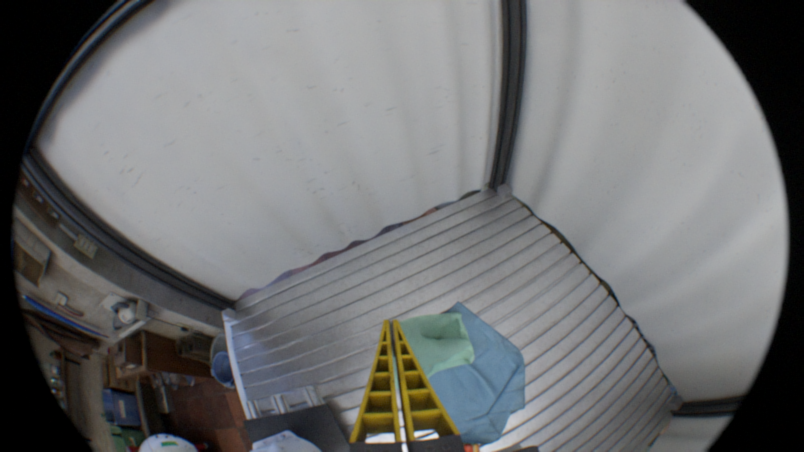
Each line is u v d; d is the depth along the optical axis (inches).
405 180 23.01
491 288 22.26
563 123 15.38
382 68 12.86
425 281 23.52
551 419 12.51
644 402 9.43
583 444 9.58
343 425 15.67
